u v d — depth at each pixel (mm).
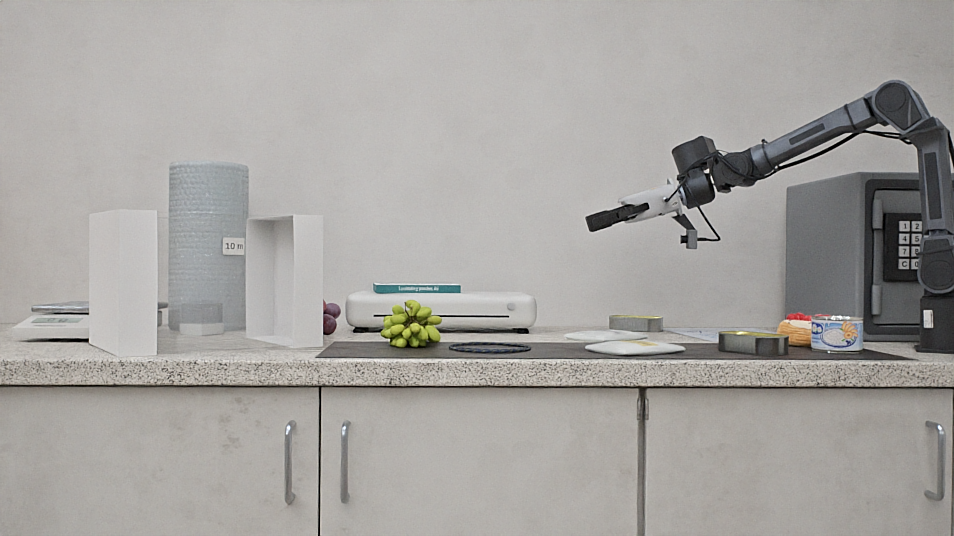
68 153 1775
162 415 1174
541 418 1198
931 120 1335
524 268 1820
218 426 1178
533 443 1198
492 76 1814
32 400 1166
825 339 1305
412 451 1190
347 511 1187
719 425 1210
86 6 1774
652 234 1832
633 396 1204
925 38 1857
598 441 1202
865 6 1851
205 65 1786
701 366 1188
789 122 1844
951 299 1328
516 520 1198
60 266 1775
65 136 1774
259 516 1181
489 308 1600
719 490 1211
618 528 1204
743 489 1212
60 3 1772
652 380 1185
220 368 1157
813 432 1216
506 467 1196
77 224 1776
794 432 1215
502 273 1818
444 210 1811
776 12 1842
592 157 1825
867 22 1851
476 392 1194
